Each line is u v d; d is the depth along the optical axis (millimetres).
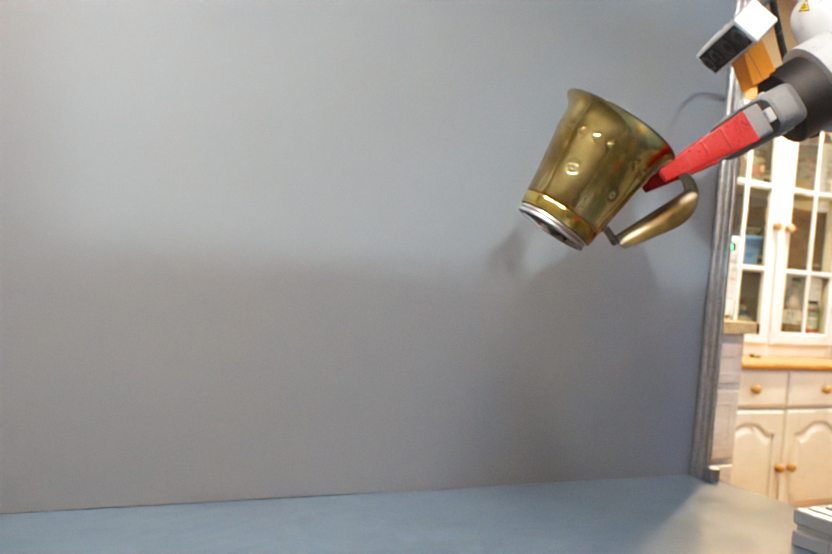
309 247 1037
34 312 898
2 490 893
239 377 1005
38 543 822
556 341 1219
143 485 960
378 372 1090
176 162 958
